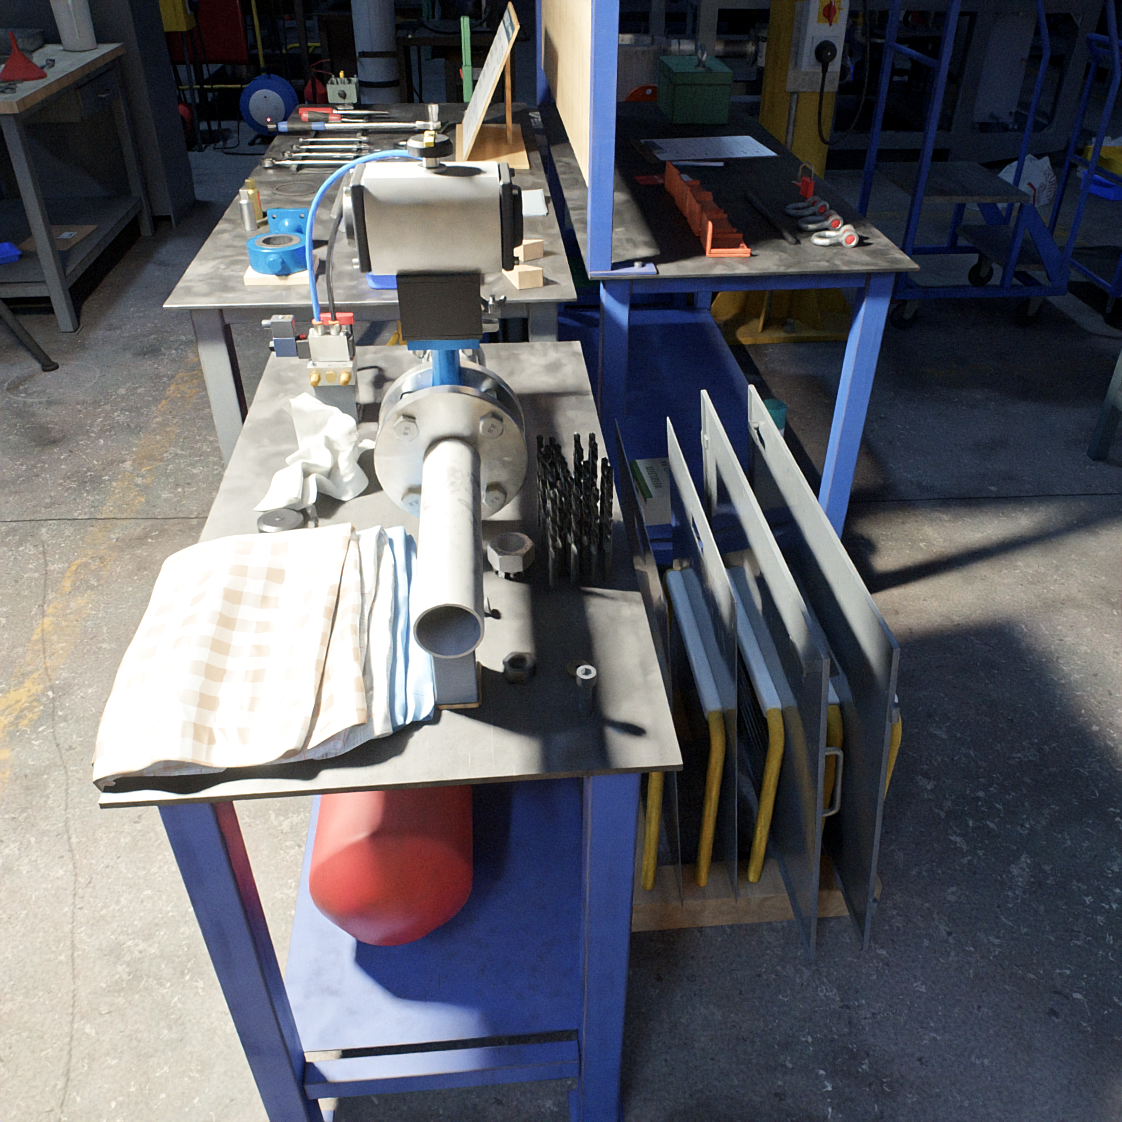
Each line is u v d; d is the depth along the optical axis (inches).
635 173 90.52
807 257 71.76
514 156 93.89
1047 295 139.93
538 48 111.58
